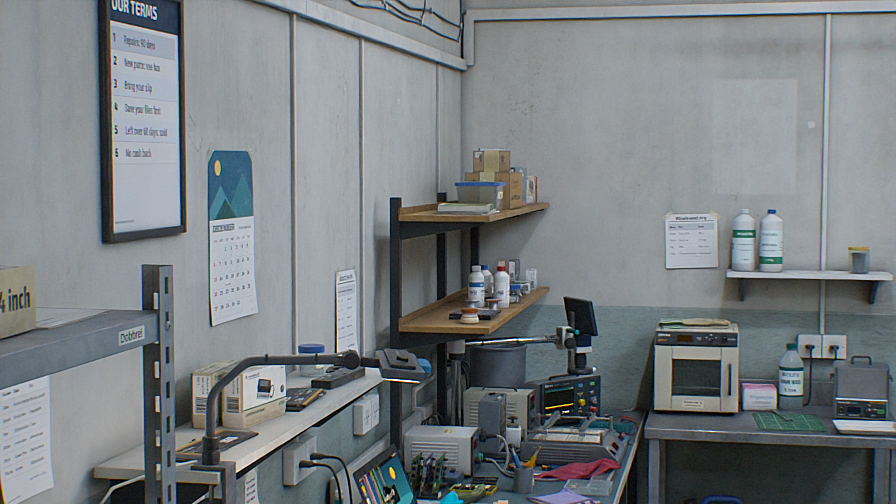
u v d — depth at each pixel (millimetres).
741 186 4963
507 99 5123
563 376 4794
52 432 2068
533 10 5057
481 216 3823
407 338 3926
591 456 4085
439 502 3619
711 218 4991
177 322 2531
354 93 3694
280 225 3102
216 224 2710
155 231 2389
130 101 2299
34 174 2002
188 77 2564
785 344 4969
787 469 4999
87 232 2171
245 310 2868
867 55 4839
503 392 4548
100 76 2201
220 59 2723
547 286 5140
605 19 5025
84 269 2162
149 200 2380
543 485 3886
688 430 4491
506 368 4782
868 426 4539
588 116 5063
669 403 4755
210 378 2474
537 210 5074
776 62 4907
